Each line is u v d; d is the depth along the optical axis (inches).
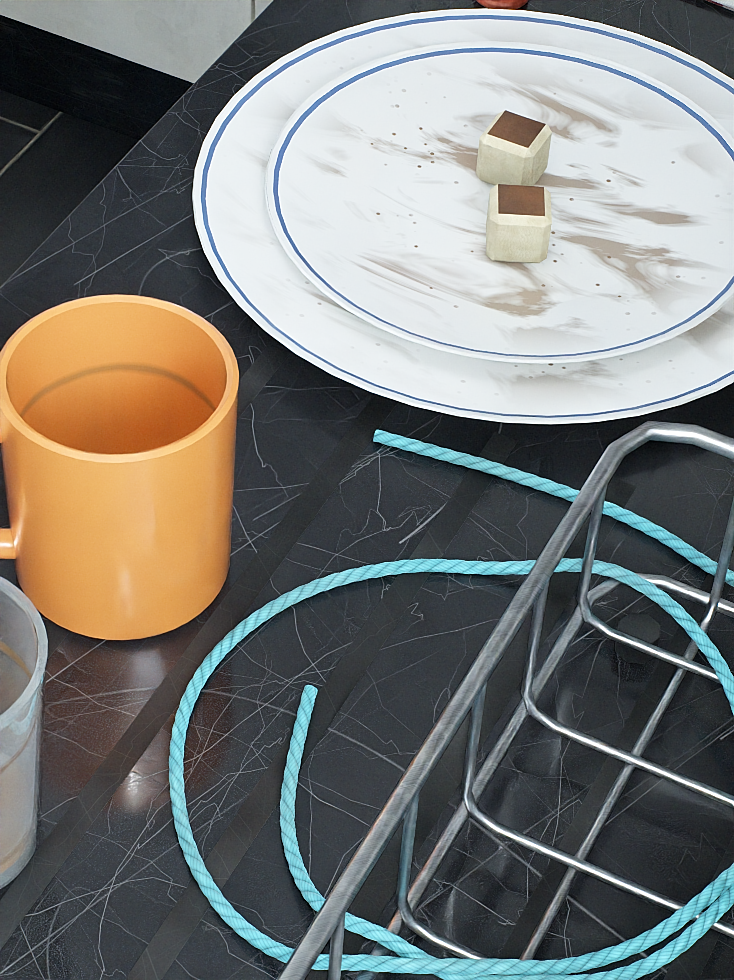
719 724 32.61
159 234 39.11
